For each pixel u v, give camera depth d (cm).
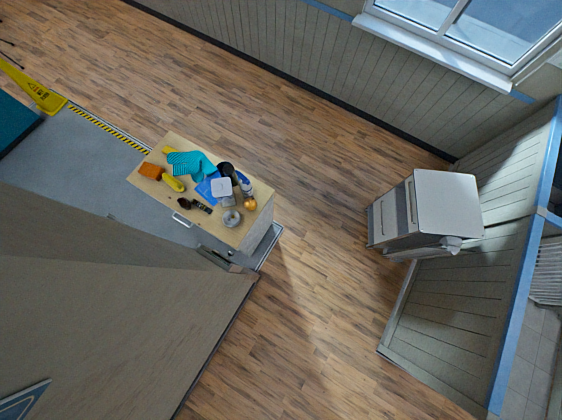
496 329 108.9
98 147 237.0
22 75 213.8
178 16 277.3
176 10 270.6
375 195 232.4
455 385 113.3
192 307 39.2
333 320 195.1
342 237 217.7
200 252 55.8
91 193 221.3
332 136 252.1
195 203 126.4
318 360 185.5
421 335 153.9
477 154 210.8
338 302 199.7
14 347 10.8
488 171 182.0
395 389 181.1
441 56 165.0
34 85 224.2
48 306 11.5
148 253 23.1
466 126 204.7
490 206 159.0
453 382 115.1
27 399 13.0
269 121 254.9
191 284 31.7
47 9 298.0
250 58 274.8
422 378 131.6
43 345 12.5
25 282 9.7
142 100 257.3
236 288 84.7
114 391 26.4
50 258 10.2
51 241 12.0
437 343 138.0
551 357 192.1
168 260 25.7
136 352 26.2
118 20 295.5
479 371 106.3
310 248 213.3
